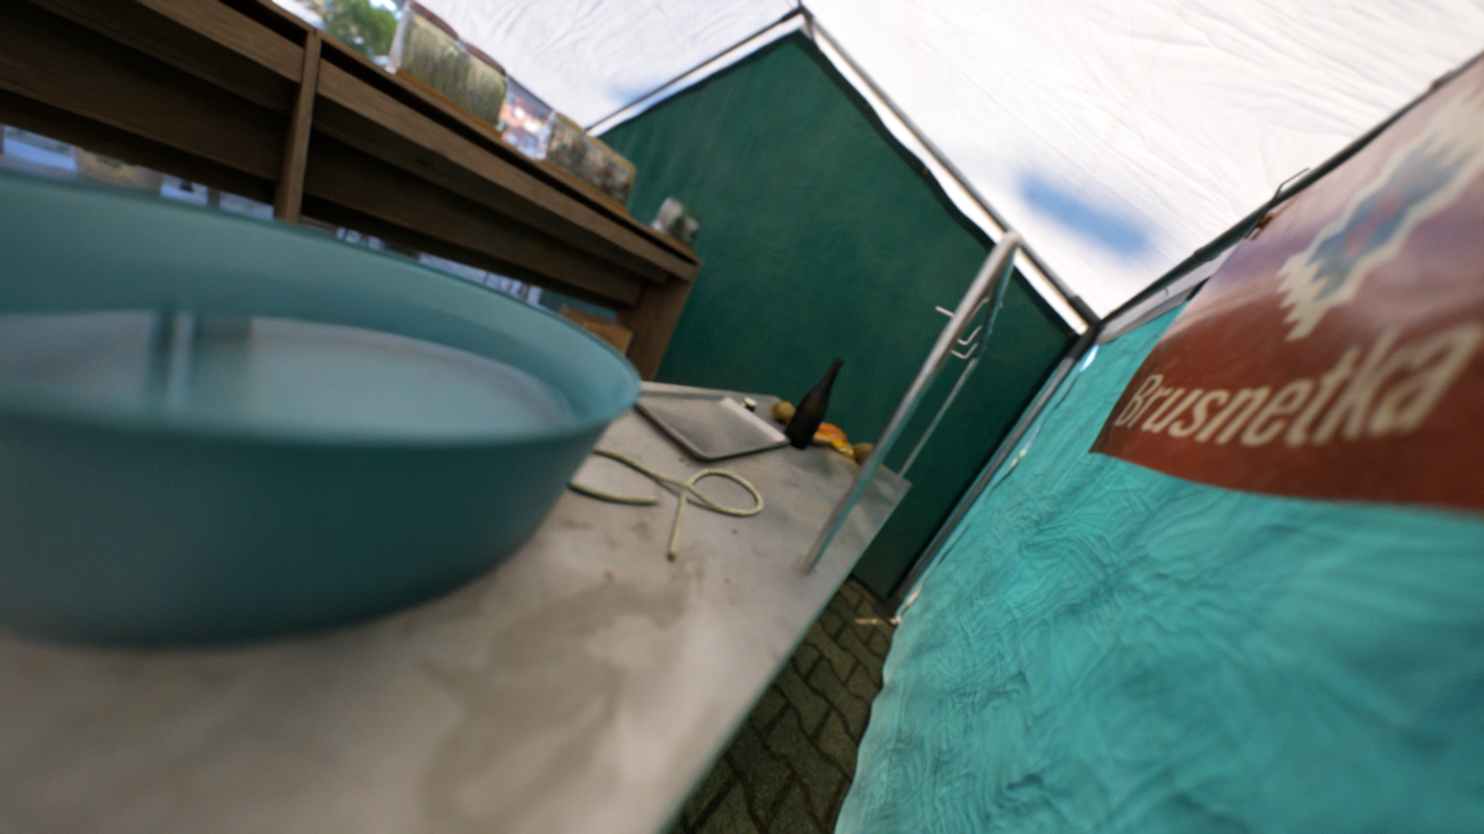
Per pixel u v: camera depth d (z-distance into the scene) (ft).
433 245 5.883
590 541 1.117
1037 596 2.264
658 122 9.597
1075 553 2.136
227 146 3.782
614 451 1.664
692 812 2.539
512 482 0.685
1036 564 2.427
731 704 0.861
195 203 0.821
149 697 0.503
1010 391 5.099
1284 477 0.889
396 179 4.781
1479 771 0.557
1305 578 0.939
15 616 0.471
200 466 0.401
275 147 3.994
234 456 0.406
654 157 9.604
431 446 0.494
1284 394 1.047
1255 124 1.854
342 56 3.527
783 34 7.739
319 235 1.016
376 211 4.793
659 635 0.938
